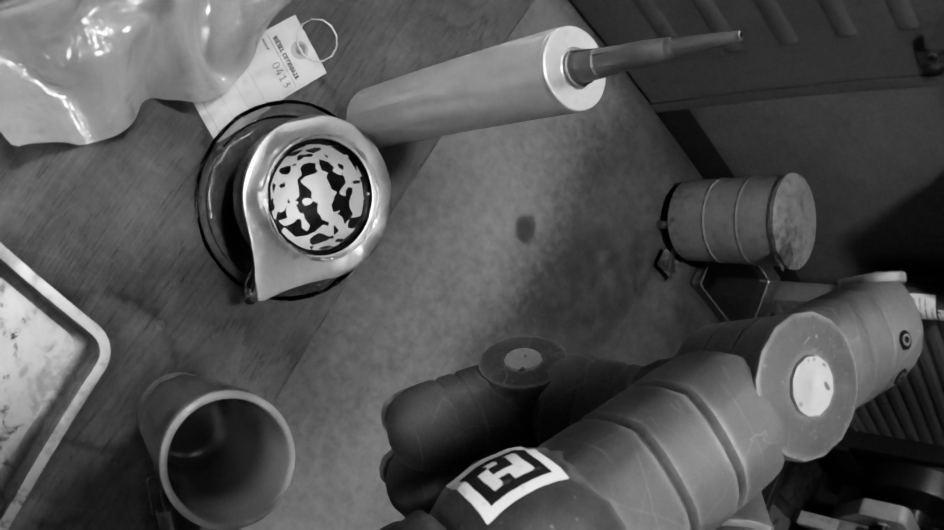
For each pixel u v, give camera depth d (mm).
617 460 93
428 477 164
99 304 416
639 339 2200
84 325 385
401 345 1673
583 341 2046
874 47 1504
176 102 441
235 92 466
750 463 97
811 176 2056
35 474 364
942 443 2950
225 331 472
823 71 1673
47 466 393
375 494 1643
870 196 1971
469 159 1769
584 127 2012
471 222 1782
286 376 502
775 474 103
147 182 433
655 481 92
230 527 363
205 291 462
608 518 88
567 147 1973
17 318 380
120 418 426
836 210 2124
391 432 152
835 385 106
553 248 1956
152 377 440
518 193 1871
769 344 102
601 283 2081
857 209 2058
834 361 107
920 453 2375
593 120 2033
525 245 1894
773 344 103
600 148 2055
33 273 363
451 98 417
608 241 2091
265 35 476
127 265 427
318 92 506
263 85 479
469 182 1773
